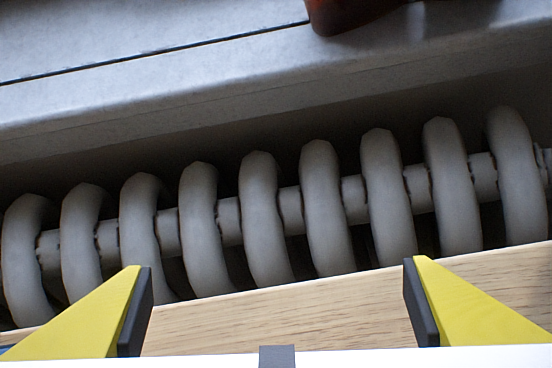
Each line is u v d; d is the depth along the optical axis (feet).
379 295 2.086
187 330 2.138
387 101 3.254
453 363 0.388
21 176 3.460
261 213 2.950
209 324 2.134
